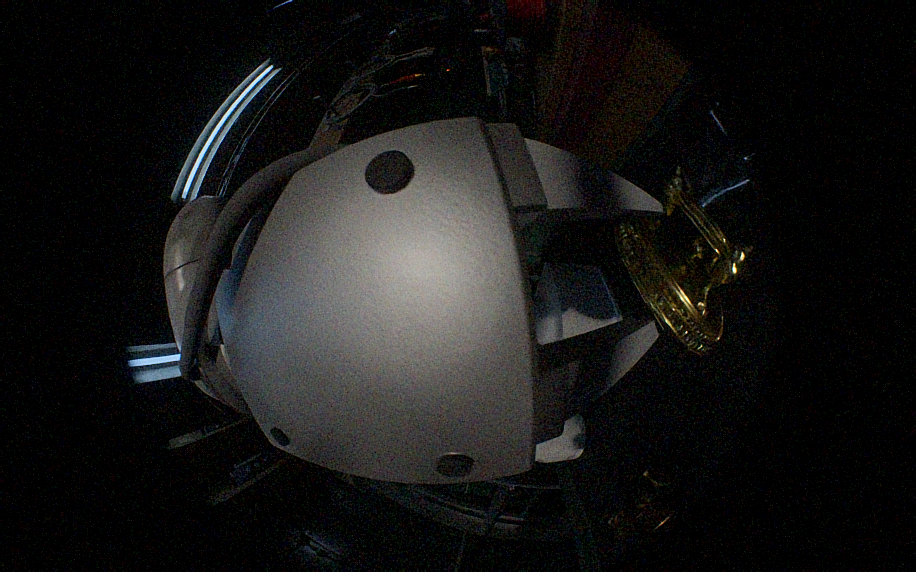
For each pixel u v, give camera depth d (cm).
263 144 33.9
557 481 17.9
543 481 18.9
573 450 14.8
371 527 26.2
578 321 16.1
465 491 38.1
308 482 37.0
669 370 6.9
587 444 14.4
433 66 45.6
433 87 44.6
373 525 27.6
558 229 32.5
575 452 14.7
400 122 45.9
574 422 17.5
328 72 42.0
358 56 51.8
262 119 27.0
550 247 37.4
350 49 41.8
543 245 37.7
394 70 32.7
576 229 26.6
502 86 13.8
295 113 40.7
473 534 28.1
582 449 14.5
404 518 35.6
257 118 33.9
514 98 15.1
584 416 17.7
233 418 34.8
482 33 6.4
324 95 50.0
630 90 5.2
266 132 32.4
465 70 42.8
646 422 7.2
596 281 18.7
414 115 44.9
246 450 29.4
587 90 7.6
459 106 42.3
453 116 42.5
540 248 37.8
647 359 9.9
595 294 17.5
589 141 15.0
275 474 24.3
